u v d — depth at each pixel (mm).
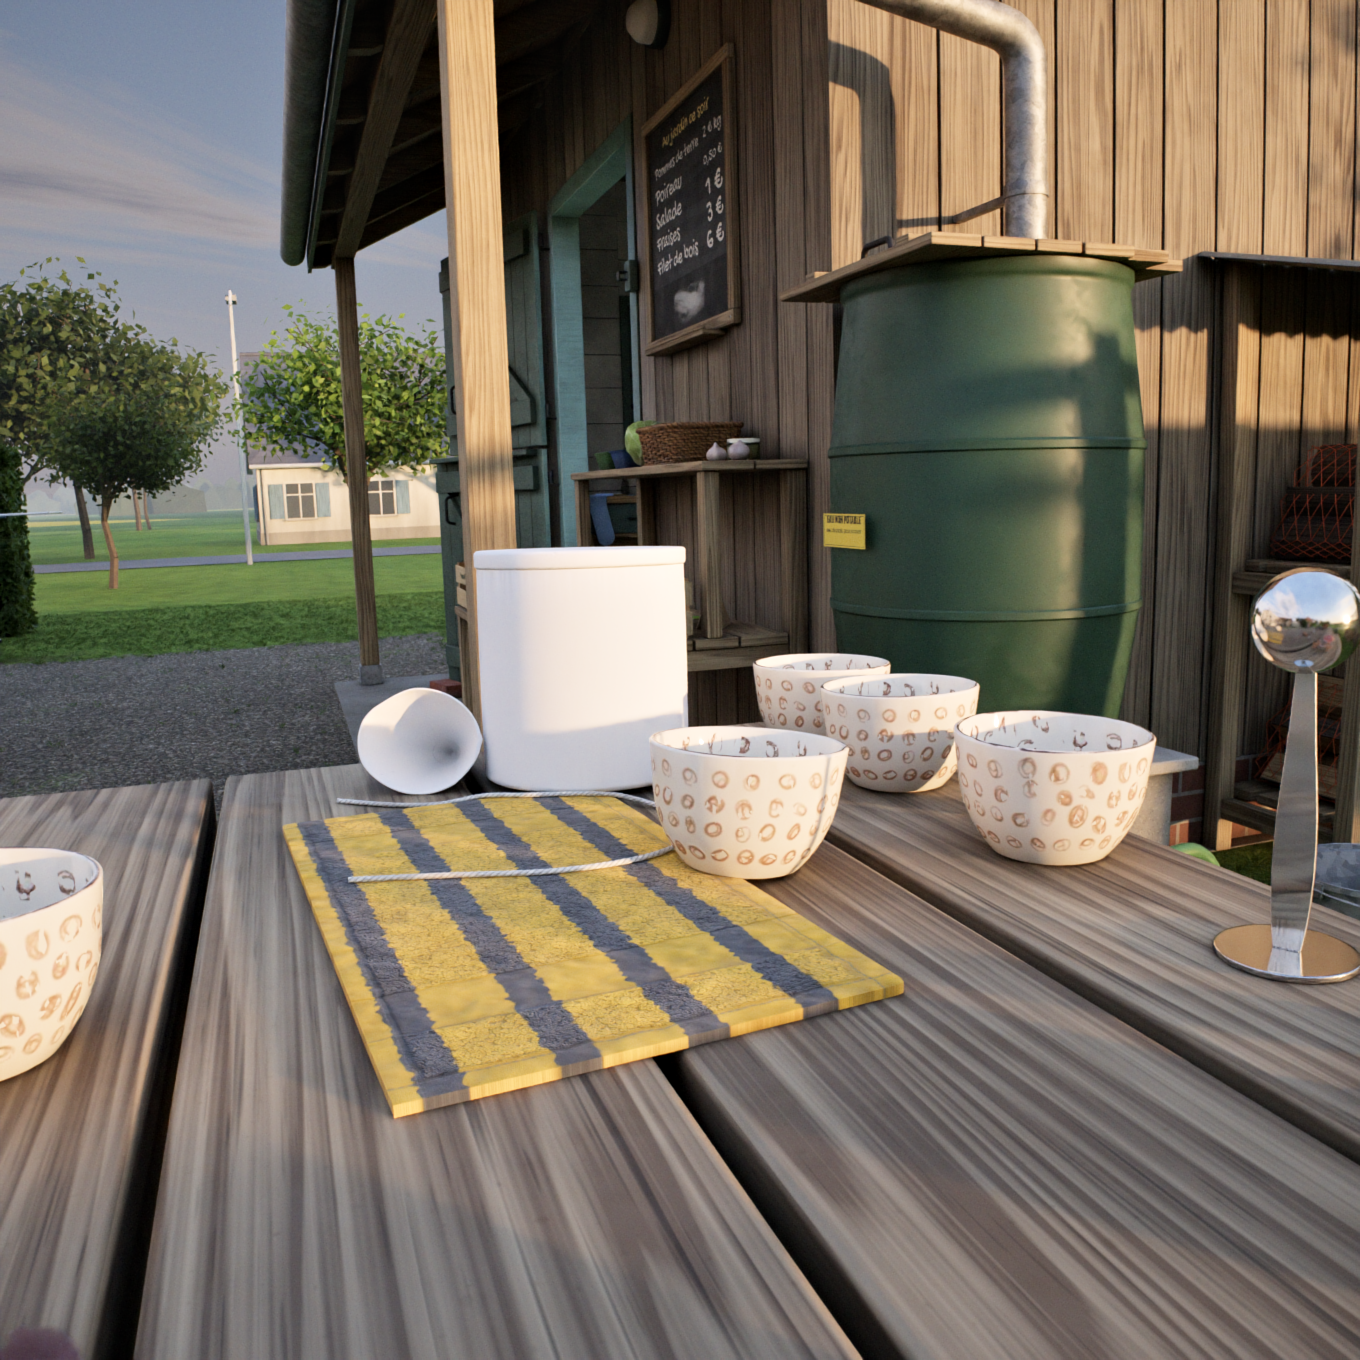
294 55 2981
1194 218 2581
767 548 2750
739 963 411
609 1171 292
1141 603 2023
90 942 355
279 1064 352
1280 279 2688
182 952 475
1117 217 2513
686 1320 237
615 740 646
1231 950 406
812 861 533
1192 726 2790
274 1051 361
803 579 2540
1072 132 2446
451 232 2108
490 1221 273
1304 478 2799
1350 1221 258
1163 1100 316
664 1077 341
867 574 2007
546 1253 260
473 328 2115
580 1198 281
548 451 4830
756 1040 361
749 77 2616
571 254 4493
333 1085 339
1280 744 2753
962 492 1869
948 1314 236
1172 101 2518
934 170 2351
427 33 2792
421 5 2624
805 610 2553
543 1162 297
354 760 4095
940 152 2352
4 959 323
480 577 667
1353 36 2665
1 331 32862
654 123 3191
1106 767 485
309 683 5855
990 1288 243
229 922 475
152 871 543
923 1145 299
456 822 600
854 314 2013
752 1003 378
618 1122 316
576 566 630
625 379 5944
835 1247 260
